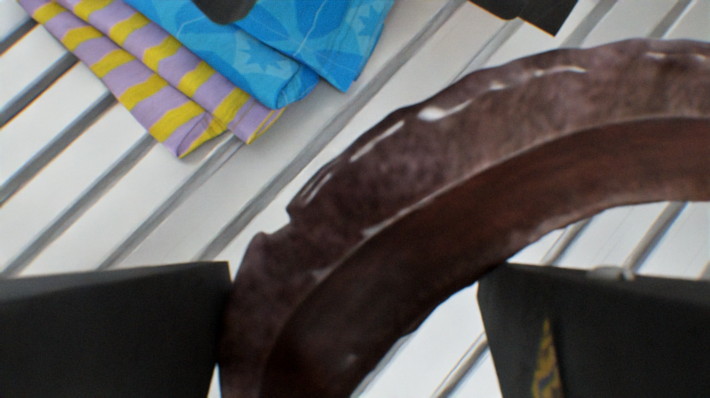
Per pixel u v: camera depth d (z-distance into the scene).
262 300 0.114
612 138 0.124
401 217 0.118
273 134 0.346
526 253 0.333
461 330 0.321
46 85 0.359
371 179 0.114
